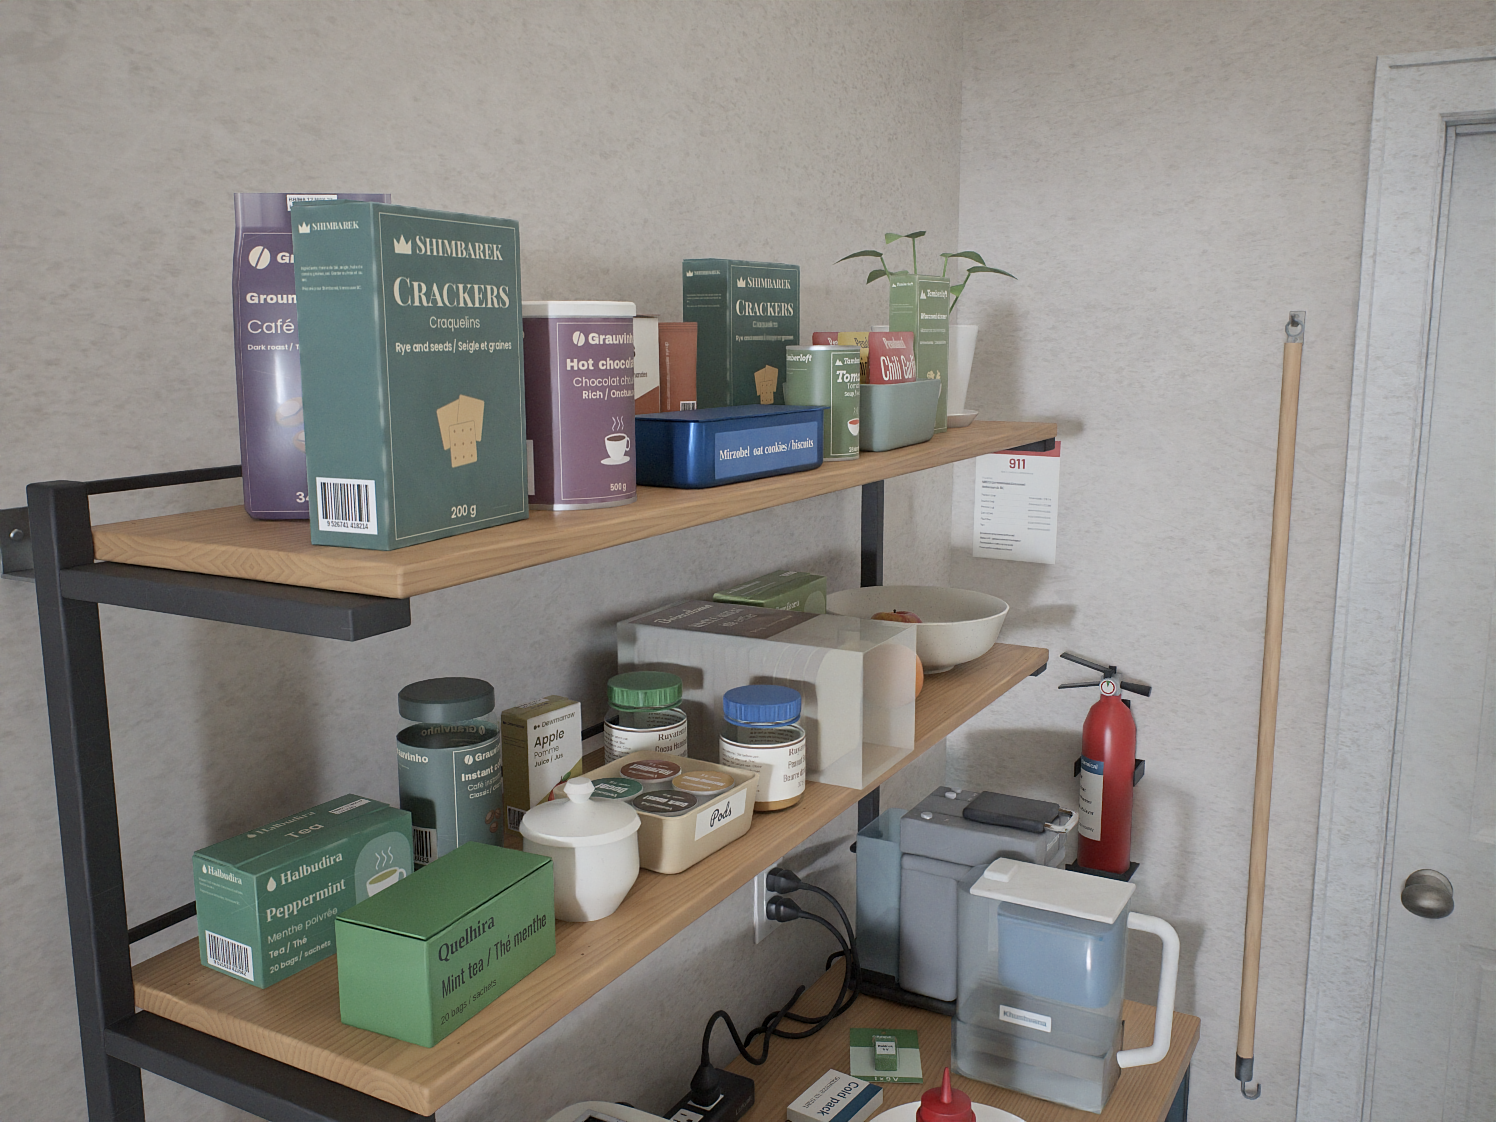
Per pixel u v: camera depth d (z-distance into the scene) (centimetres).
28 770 82.8
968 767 227.5
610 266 131.9
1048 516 213.6
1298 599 197.0
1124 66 197.4
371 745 108.5
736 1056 169.9
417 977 75.6
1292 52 186.1
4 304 79.0
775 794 112.0
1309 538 194.9
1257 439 196.3
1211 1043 214.0
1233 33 189.5
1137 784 213.4
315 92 97.9
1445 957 202.4
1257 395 195.4
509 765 107.1
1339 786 196.9
